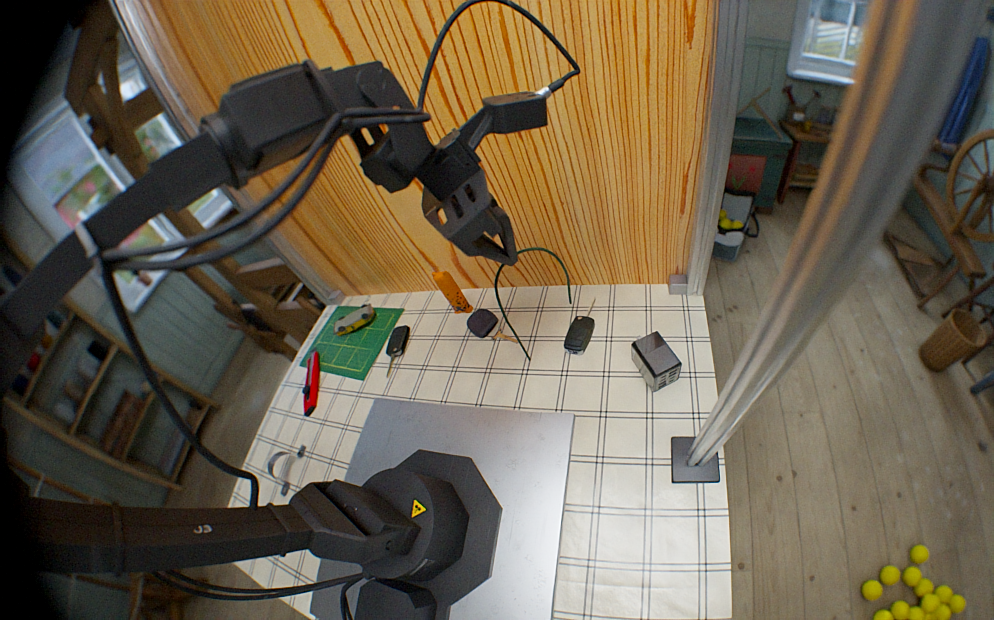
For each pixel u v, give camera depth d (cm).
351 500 23.2
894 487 83.9
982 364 103.1
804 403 108.6
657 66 27.7
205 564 9.0
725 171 34.6
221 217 87.4
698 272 50.0
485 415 42.8
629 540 32.7
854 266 9.2
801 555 78.2
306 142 12.3
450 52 26.4
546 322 53.3
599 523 34.2
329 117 13.0
